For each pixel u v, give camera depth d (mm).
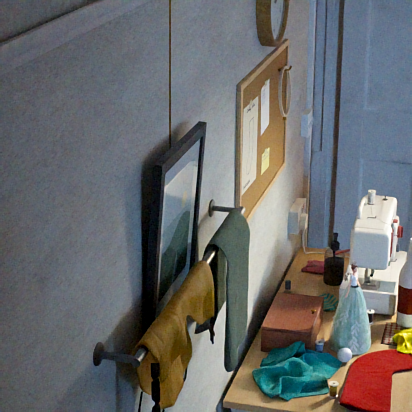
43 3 1387
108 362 1811
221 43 2349
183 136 2010
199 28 2157
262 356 2917
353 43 4274
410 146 4368
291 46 3195
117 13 1646
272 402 2683
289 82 3075
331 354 2928
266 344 2930
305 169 3664
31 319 1463
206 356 2526
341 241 4620
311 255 3597
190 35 2097
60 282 1556
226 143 2496
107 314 1781
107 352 1743
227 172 2538
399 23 4200
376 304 3136
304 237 3762
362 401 2668
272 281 3294
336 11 4291
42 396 1529
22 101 1359
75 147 1559
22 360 1445
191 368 2393
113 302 1805
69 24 1429
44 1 1390
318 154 4536
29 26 1353
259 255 3041
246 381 2785
